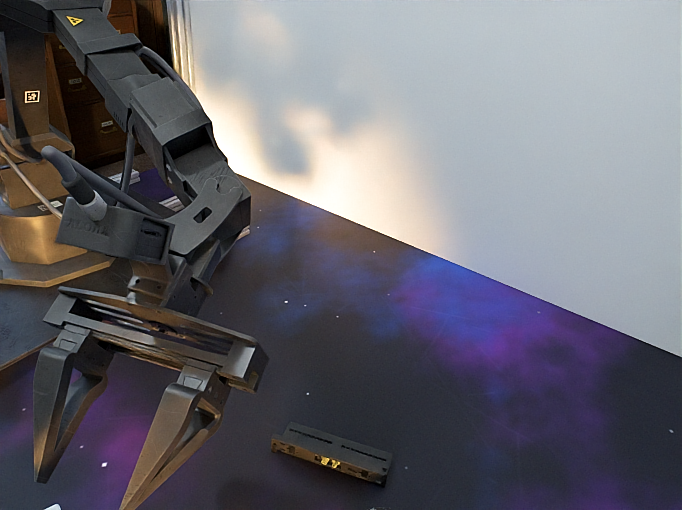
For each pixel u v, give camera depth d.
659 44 0.585
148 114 0.380
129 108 0.411
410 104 0.797
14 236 0.704
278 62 0.915
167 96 0.390
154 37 3.114
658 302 0.700
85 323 0.347
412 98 0.791
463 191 0.805
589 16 0.613
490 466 0.546
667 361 0.703
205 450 0.538
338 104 0.876
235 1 0.916
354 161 0.906
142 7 2.982
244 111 1.014
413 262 0.863
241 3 0.910
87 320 0.348
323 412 0.590
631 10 0.587
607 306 0.744
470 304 0.778
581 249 0.733
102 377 0.364
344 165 0.922
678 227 0.649
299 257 0.852
